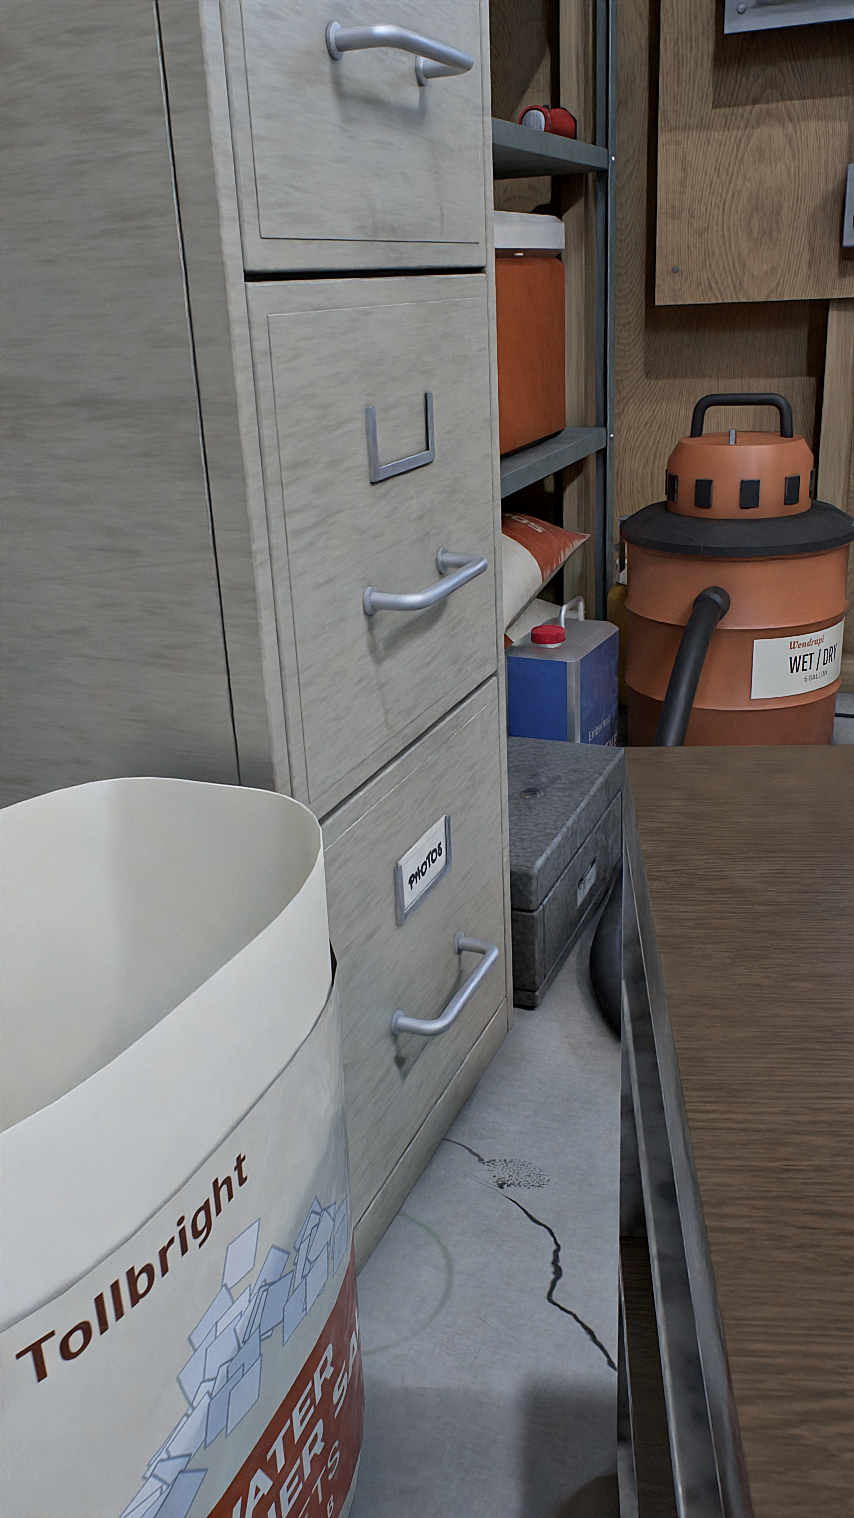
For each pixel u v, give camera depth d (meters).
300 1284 0.585
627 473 2.112
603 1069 1.081
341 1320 0.648
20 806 0.659
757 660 1.602
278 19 0.613
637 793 0.519
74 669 0.718
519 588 1.713
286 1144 0.555
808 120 1.722
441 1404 0.766
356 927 0.805
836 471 1.883
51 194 0.618
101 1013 0.720
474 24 0.839
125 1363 0.462
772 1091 0.328
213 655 0.676
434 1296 0.848
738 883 0.439
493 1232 0.902
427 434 0.832
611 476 1.998
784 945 0.398
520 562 1.748
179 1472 0.503
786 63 1.709
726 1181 0.296
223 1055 0.495
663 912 0.422
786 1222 0.283
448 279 0.841
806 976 0.380
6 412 0.674
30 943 0.679
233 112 0.587
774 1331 0.254
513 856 1.143
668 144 1.801
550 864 1.157
